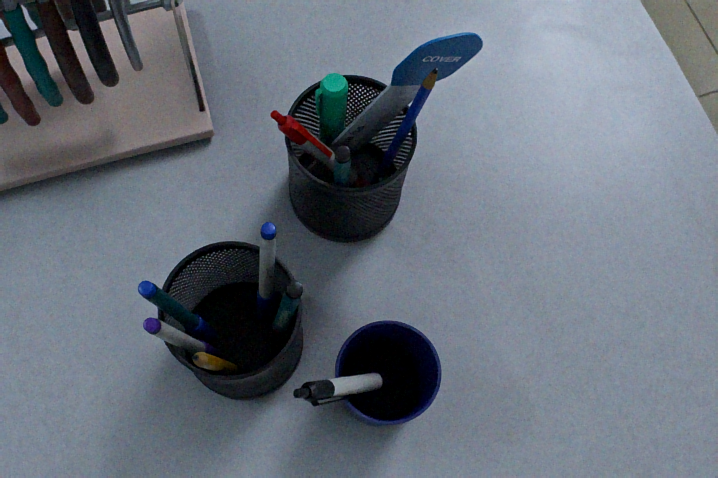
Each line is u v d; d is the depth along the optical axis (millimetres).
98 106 548
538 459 501
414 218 551
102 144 538
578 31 615
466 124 579
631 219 562
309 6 606
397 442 499
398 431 502
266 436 495
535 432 507
